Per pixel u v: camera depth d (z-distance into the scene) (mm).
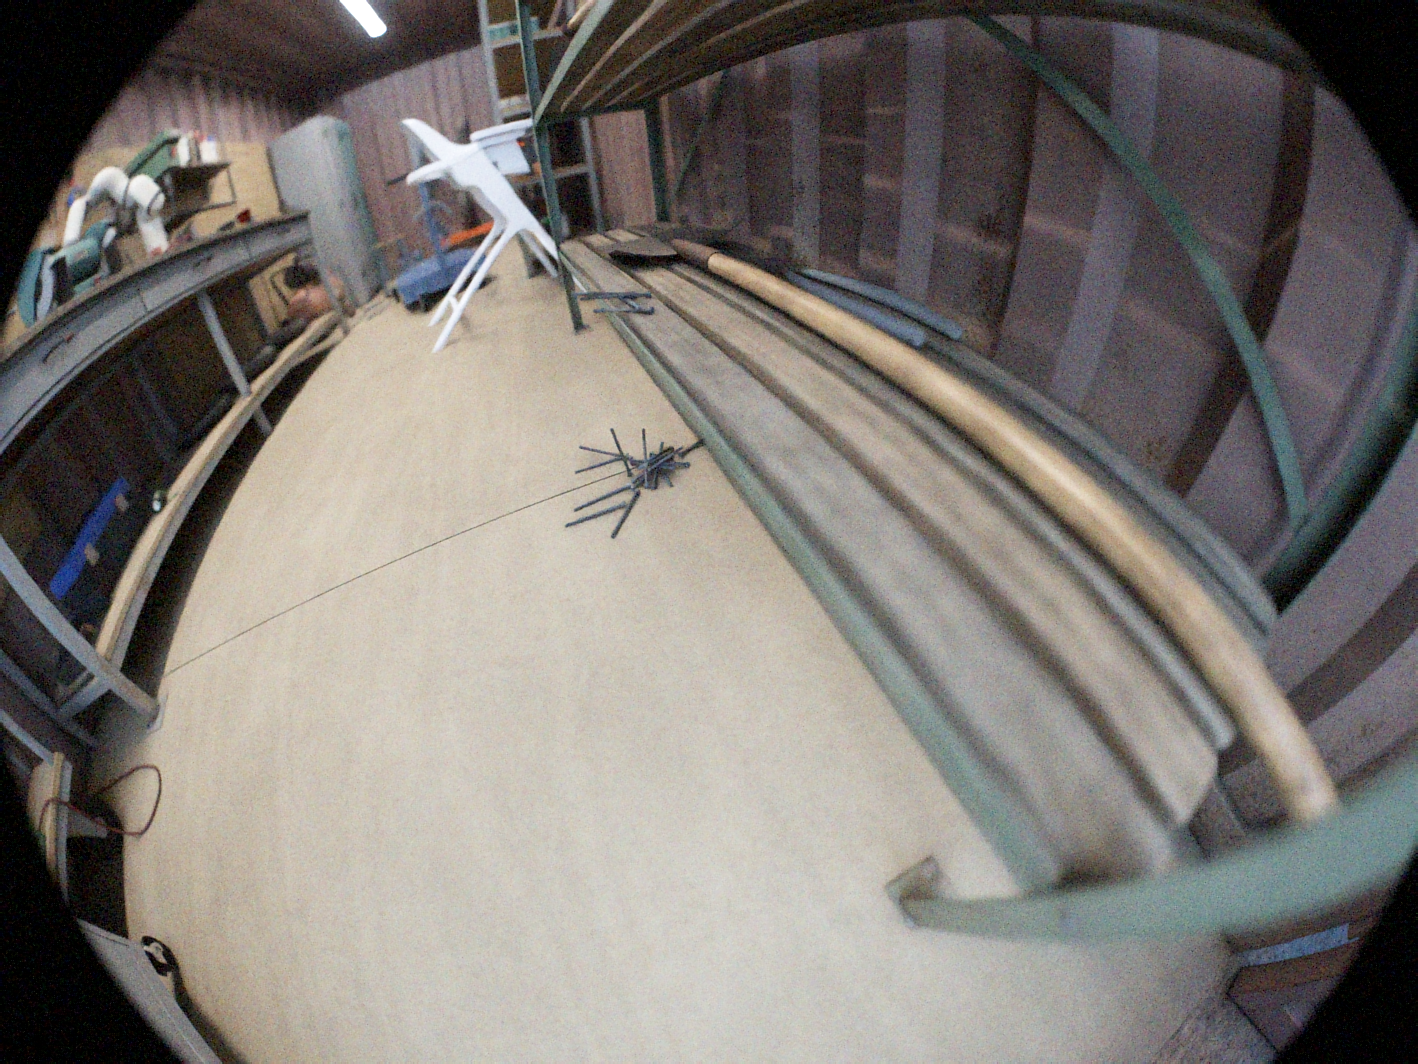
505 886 360
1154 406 326
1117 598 224
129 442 674
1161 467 340
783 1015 270
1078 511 244
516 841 397
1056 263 340
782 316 526
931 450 354
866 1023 254
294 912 271
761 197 827
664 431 887
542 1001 273
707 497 748
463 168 1093
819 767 450
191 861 246
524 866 378
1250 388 198
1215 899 53
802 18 299
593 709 509
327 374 1562
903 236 523
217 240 716
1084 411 416
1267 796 198
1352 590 131
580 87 603
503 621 600
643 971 306
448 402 1091
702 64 558
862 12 264
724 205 913
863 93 453
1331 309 91
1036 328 403
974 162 383
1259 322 170
